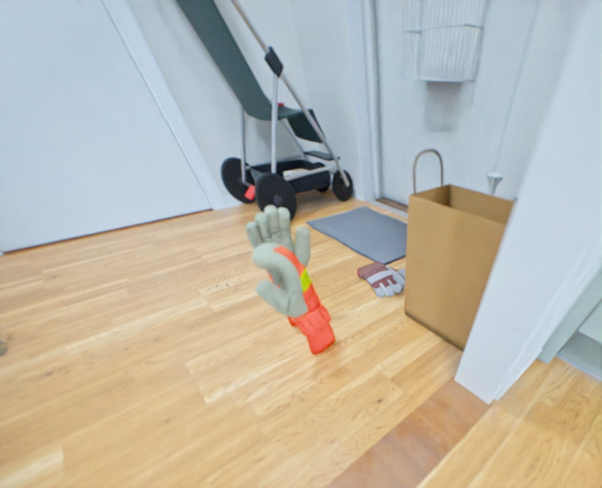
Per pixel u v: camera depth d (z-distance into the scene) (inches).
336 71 49.60
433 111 45.27
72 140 41.12
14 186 40.00
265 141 57.81
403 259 44.32
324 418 23.54
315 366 27.72
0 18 32.57
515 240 14.10
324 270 41.37
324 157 56.32
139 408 23.91
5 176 39.00
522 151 35.44
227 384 25.92
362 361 28.32
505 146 36.55
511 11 32.05
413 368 27.77
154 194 50.83
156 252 44.50
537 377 27.22
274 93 42.02
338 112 54.86
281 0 47.45
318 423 23.19
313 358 28.50
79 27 36.29
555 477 20.39
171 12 40.48
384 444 21.81
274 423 23.12
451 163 48.11
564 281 13.45
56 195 43.10
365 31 44.53
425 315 30.50
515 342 18.08
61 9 34.76
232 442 21.87
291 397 25.01
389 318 33.44
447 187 25.23
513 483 20.03
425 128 47.97
